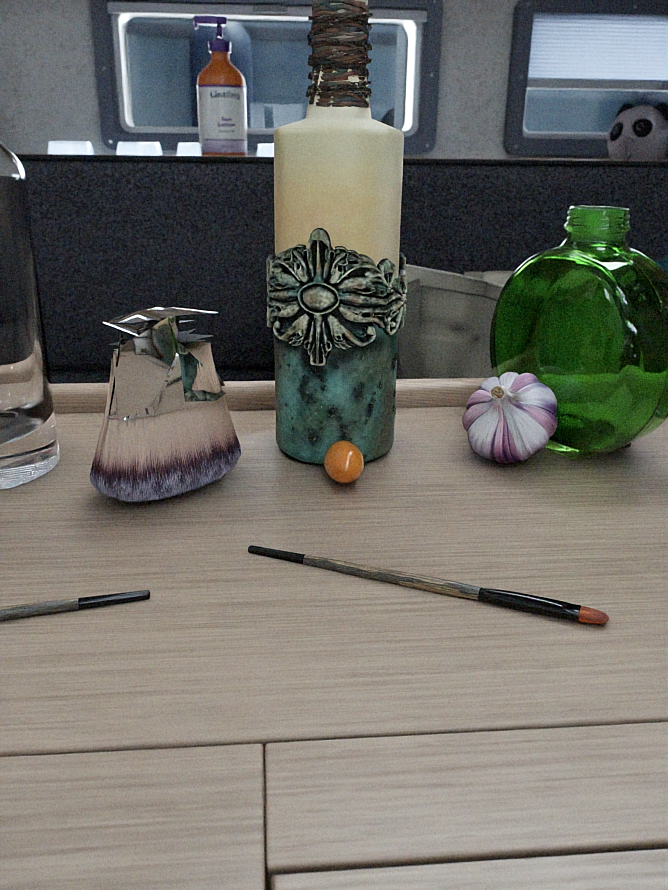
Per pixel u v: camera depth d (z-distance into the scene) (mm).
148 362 422
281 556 387
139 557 388
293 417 495
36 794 247
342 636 328
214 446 457
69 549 395
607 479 486
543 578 374
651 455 525
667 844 234
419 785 253
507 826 238
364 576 372
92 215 1116
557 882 220
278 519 429
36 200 1104
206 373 455
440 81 1529
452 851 229
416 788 251
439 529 420
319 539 408
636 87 1537
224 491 463
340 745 269
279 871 225
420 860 228
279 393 502
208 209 1128
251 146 1507
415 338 848
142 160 1113
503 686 299
